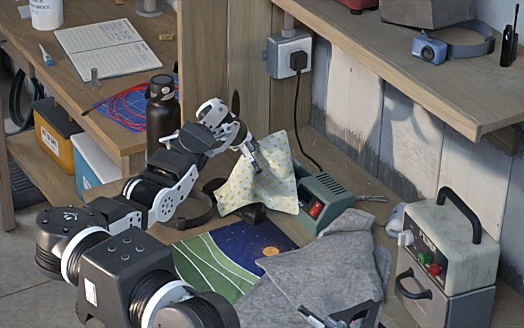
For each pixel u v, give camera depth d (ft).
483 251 6.673
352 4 6.960
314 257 7.663
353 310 6.318
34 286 12.030
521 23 6.742
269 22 8.458
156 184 6.892
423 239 6.883
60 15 10.345
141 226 6.609
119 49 9.969
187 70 8.275
